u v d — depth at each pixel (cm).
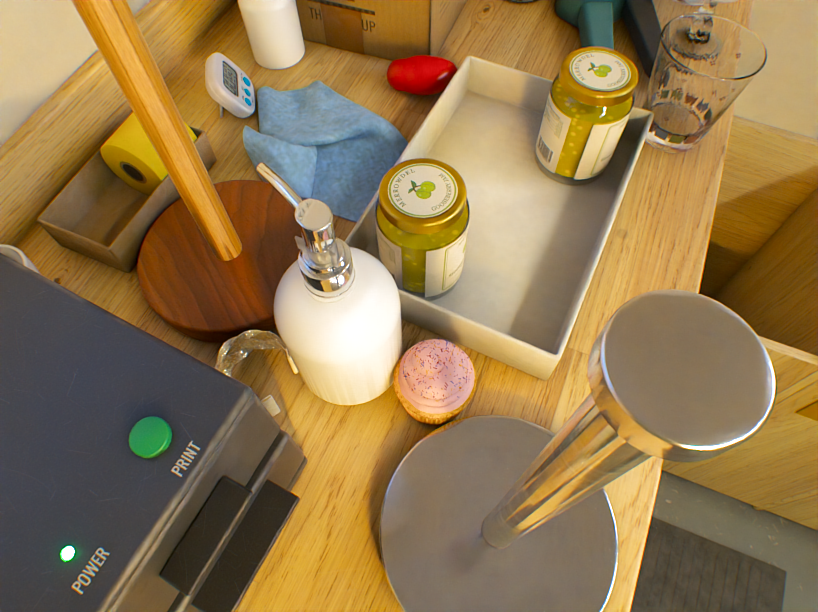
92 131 55.8
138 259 48.1
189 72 63.3
